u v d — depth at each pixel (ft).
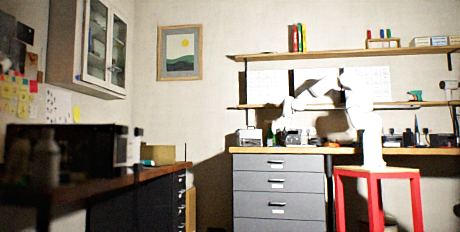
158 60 11.034
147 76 11.128
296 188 7.969
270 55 9.798
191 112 10.677
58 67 6.704
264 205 8.060
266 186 8.107
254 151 8.227
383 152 7.664
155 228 7.672
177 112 10.767
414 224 6.412
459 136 8.715
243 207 8.149
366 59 9.854
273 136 9.750
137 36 11.386
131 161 5.272
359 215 9.358
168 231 7.605
